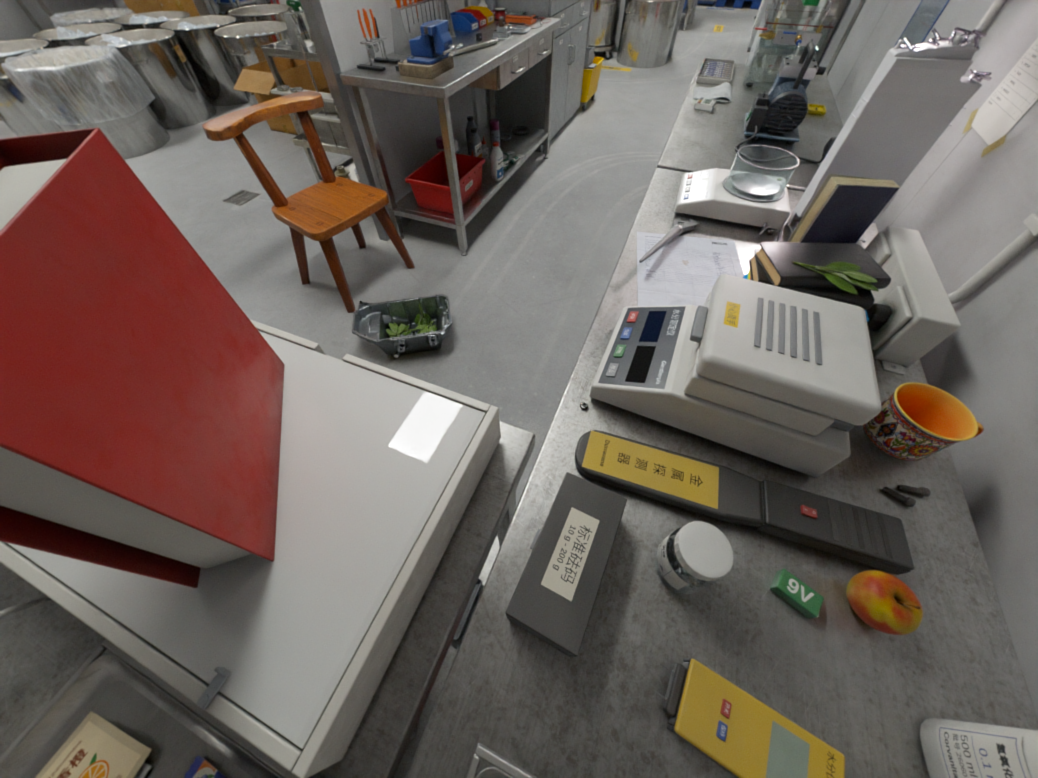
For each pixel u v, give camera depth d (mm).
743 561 471
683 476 517
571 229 2421
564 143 3268
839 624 430
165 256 353
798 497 490
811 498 489
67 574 386
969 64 646
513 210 2572
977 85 666
